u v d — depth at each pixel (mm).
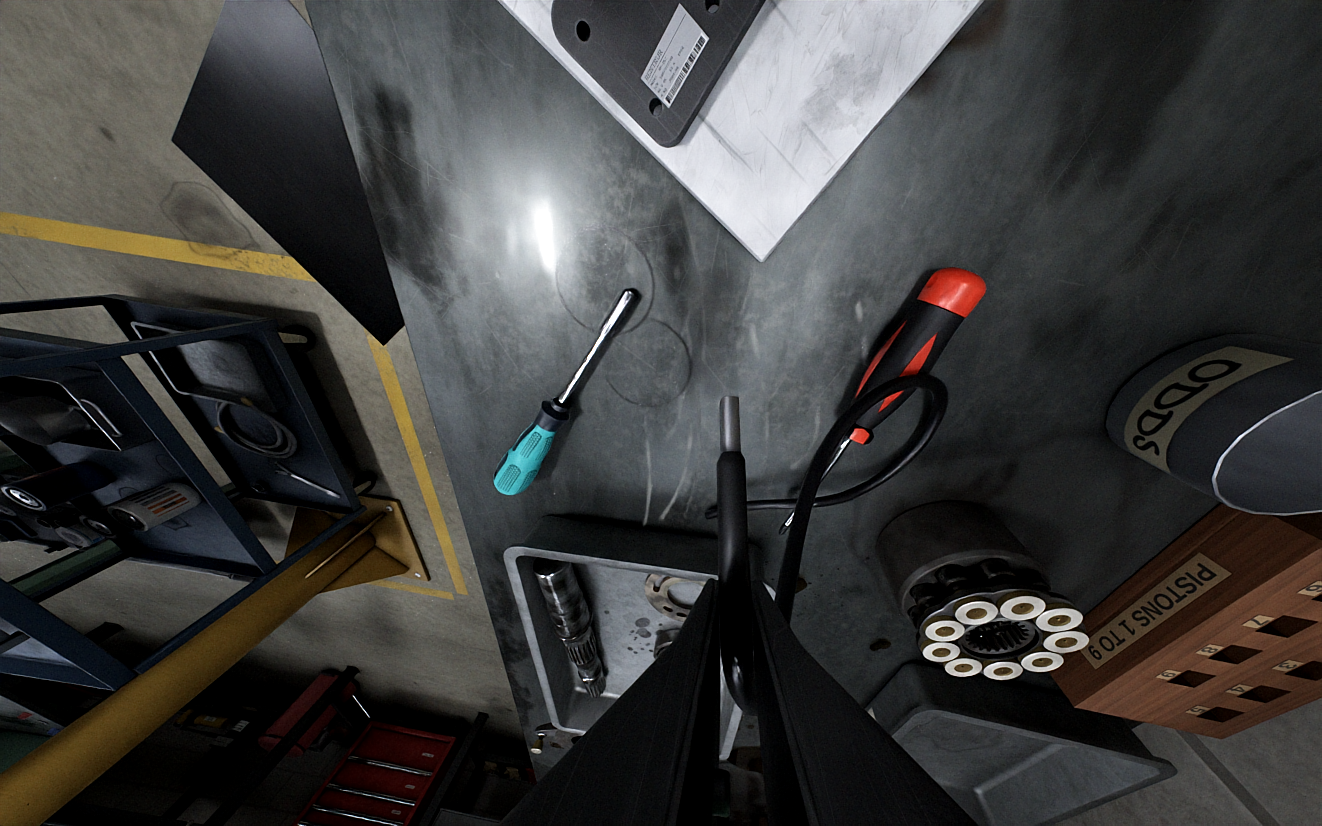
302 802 2794
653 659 445
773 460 279
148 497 1028
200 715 2990
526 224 218
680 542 319
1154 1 147
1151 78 157
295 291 1238
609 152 194
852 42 152
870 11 147
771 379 246
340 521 1480
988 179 179
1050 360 217
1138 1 147
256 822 2695
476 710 2876
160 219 1174
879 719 406
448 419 301
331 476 1484
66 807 2068
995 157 175
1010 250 193
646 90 161
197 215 1151
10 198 1206
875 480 261
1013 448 249
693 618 72
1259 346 183
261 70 936
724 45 150
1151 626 272
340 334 1301
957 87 165
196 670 1272
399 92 193
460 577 1975
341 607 2312
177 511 1068
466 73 186
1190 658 266
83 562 1288
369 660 2658
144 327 1185
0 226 1261
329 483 1508
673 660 59
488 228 222
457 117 195
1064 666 326
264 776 2248
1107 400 225
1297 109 157
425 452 1539
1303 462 196
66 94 1031
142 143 1067
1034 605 208
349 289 1206
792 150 172
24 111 1069
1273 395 165
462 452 318
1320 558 212
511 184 208
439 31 179
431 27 179
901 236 196
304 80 934
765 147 173
